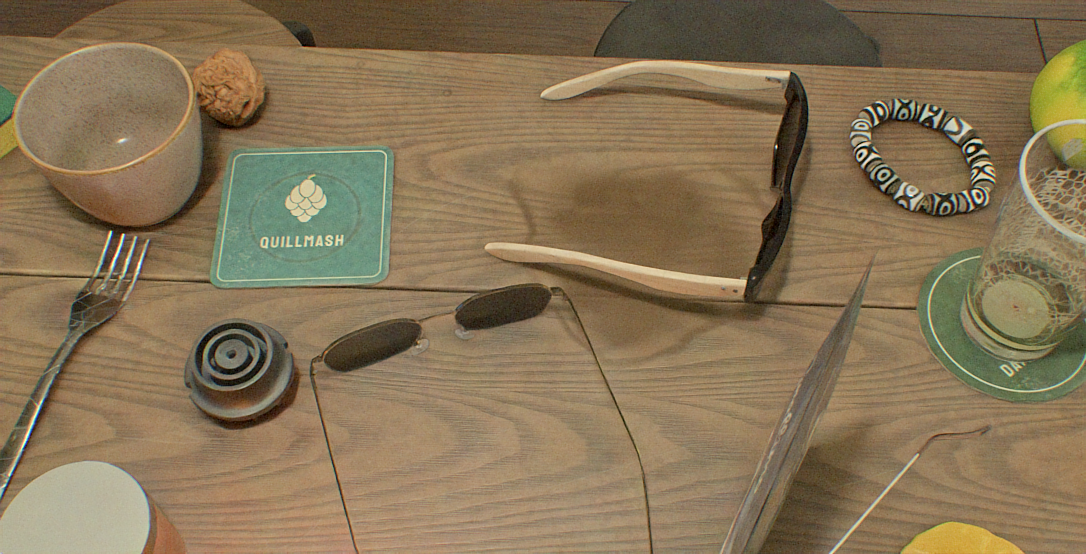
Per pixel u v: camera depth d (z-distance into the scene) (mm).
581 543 509
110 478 462
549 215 610
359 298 579
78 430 536
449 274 588
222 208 607
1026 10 1774
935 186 624
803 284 587
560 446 535
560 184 621
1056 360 563
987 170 614
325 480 524
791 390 553
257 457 530
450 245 598
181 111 601
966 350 565
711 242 600
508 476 526
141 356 559
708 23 1114
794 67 672
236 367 518
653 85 663
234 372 522
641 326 571
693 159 632
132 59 587
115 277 586
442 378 554
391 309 575
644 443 536
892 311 579
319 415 542
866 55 1093
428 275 587
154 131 619
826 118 650
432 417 542
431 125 643
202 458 529
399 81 662
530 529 512
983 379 556
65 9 1745
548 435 538
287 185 616
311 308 575
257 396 524
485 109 651
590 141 639
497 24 1740
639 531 512
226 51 623
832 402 550
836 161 633
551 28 1737
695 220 608
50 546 446
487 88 660
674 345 566
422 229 603
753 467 530
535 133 641
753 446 536
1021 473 531
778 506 366
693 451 535
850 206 616
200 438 535
